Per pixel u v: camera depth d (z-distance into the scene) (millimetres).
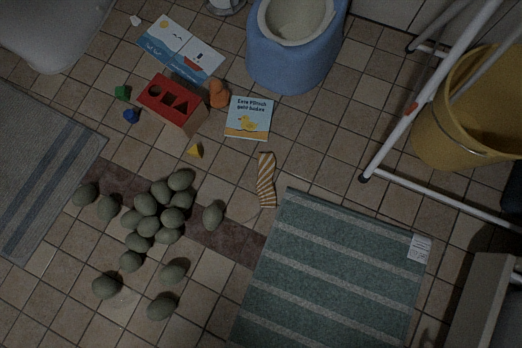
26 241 876
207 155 898
